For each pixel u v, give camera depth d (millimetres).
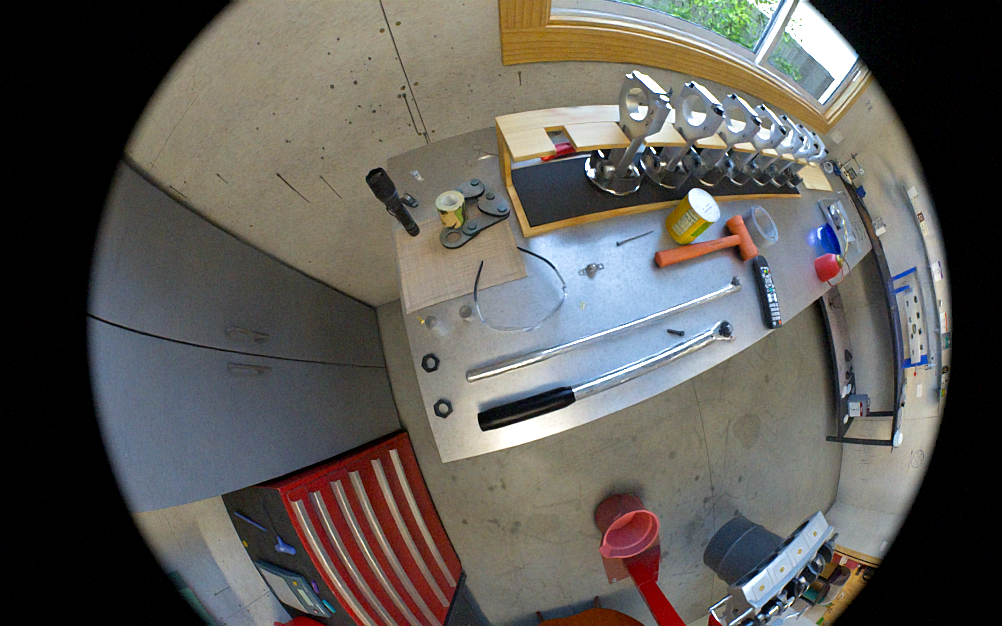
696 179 466
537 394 402
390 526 740
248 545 313
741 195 490
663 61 354
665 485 1196
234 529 319
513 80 417
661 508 1167
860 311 947
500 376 427
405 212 402
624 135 343
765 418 1238
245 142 250
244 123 210
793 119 451
